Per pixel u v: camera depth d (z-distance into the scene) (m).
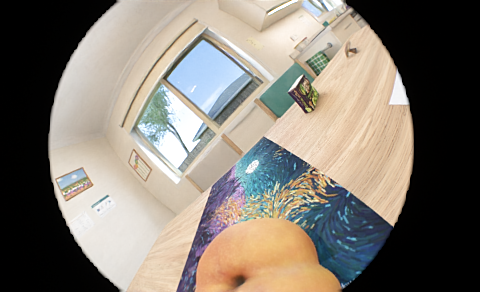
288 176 0.142
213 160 0.839
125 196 1.019
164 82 1.140
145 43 0.856
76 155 0.614
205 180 0.862
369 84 0.077
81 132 0.742
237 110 1.203
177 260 0.153
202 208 0.316
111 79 0.827
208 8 0.754
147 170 1.302
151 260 0.230
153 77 0.989
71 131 0.556
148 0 0.371
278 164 0.186
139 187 1.312
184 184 1.323
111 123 1.176
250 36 0.867
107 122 1.159
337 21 0.269
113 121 1.166
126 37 0.583
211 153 0.841
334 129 0.117
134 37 0.670
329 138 0.117
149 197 1.338
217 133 1.270
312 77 0.612
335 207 0.059
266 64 0.894
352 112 0.097
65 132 0.458
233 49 0.989
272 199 0.134
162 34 0.856
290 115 0.303
